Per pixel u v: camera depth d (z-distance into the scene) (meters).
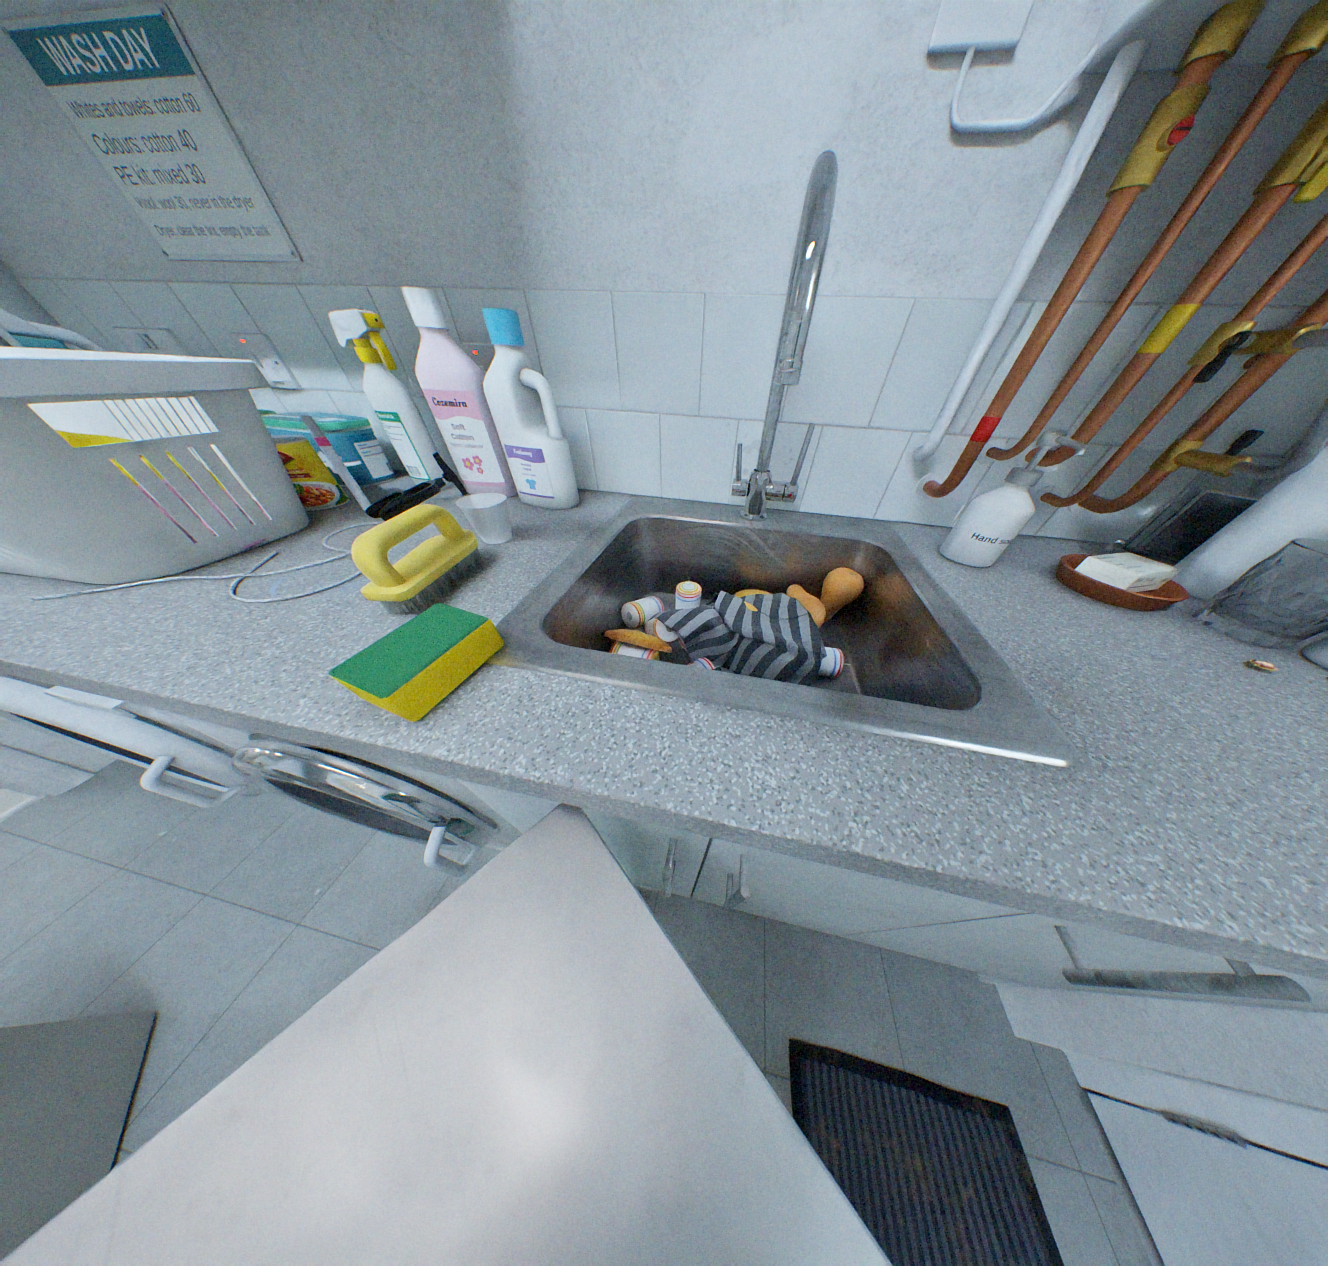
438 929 0.211
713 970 0.741
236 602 0.333
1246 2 0.235
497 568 0.408
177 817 0.936
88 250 0.559
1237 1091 0.463
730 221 0.403
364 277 0.511
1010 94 0.316
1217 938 0.162
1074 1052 0.650
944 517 0.579
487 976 0.196
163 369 0.314
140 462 0.323
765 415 0.475
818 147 0.356
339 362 0.598
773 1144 0.157
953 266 0.393
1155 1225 0.520
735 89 0.342
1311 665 0.324
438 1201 0.143
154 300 0.586
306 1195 0.143
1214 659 0.325
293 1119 0.157
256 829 0.921
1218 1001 0.420
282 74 0.392
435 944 0.205
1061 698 0.276
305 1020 0.180
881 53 0.314
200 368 0.335
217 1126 0.155
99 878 0.823
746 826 0.188
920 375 0.459
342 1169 0.148
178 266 0.550
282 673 0.263
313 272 0.519
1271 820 0.203
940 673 0.336
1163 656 0.325
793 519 0.582
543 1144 0.154
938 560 0.479
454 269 0.484
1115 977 0.277
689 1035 0.181
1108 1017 0.546
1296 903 0.170
